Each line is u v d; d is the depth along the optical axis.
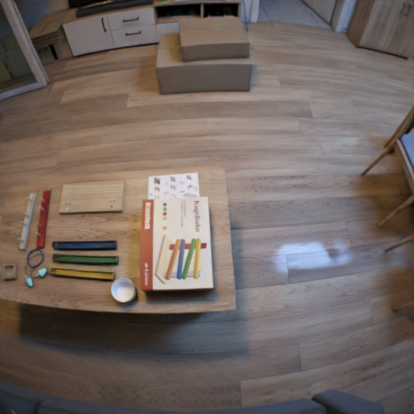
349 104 1.991
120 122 1.879
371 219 1.553
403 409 0.993
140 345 1.255
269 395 1.134
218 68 1.800
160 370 1.199
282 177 1.679
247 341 1.269
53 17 2.014
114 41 2.192
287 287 1.389
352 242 1.490
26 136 1.859
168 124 1.861
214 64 1.766
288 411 0.790
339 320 1.296
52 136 1.844
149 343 1.261
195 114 1.901
